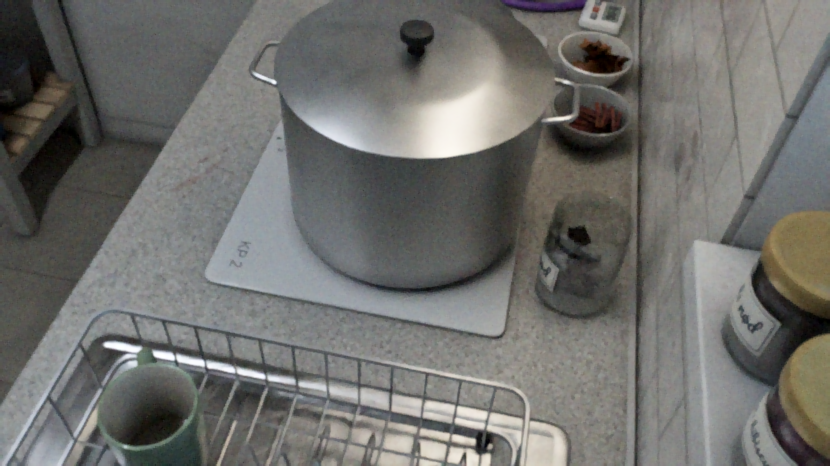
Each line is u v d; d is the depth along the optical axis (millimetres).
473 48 788
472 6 856
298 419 761
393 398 772
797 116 505
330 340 819
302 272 871
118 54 2107
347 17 819
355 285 862
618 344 833
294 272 871
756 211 564
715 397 501
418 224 768
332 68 757
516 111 739
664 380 692
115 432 666
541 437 753
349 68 756
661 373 707
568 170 1013
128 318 826
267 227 914
